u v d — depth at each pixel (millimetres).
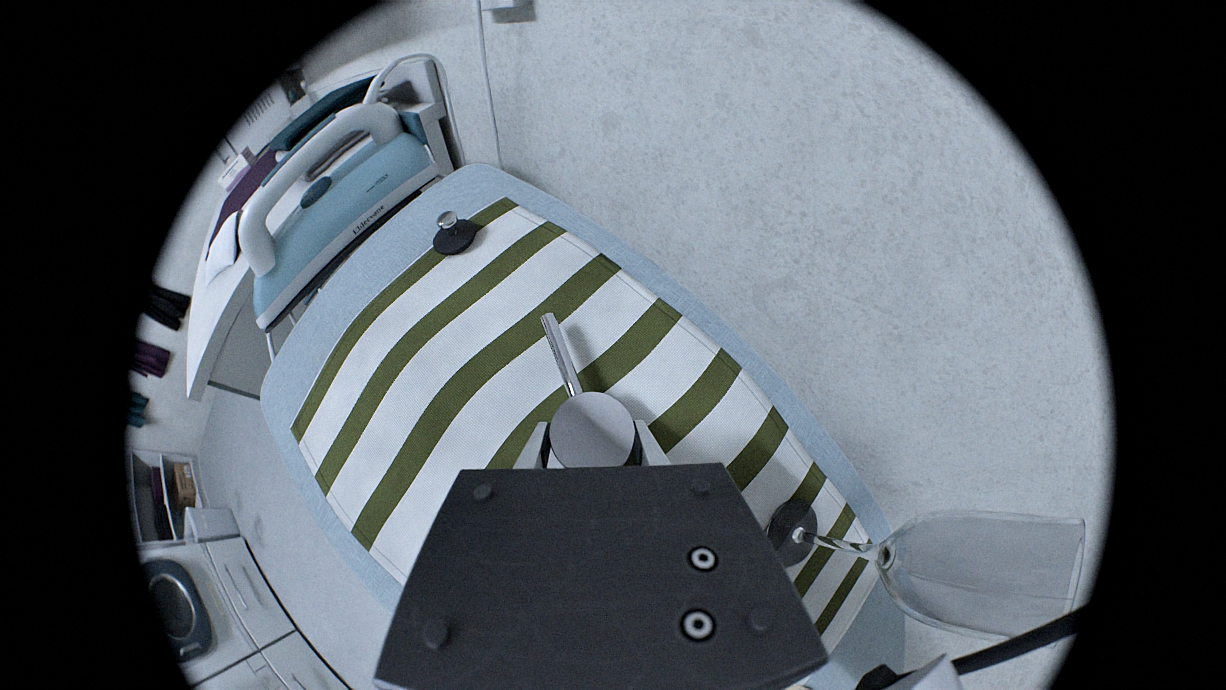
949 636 232
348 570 853
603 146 211
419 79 135
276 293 141
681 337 210
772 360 332
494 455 183
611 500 84
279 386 154
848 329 214
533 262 200
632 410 199
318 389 162
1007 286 54
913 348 166
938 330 133
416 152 160
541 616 52
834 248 165
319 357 165
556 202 212
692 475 96
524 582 59
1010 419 98
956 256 82
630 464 195
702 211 225
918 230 96
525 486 88
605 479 93
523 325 194
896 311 159
